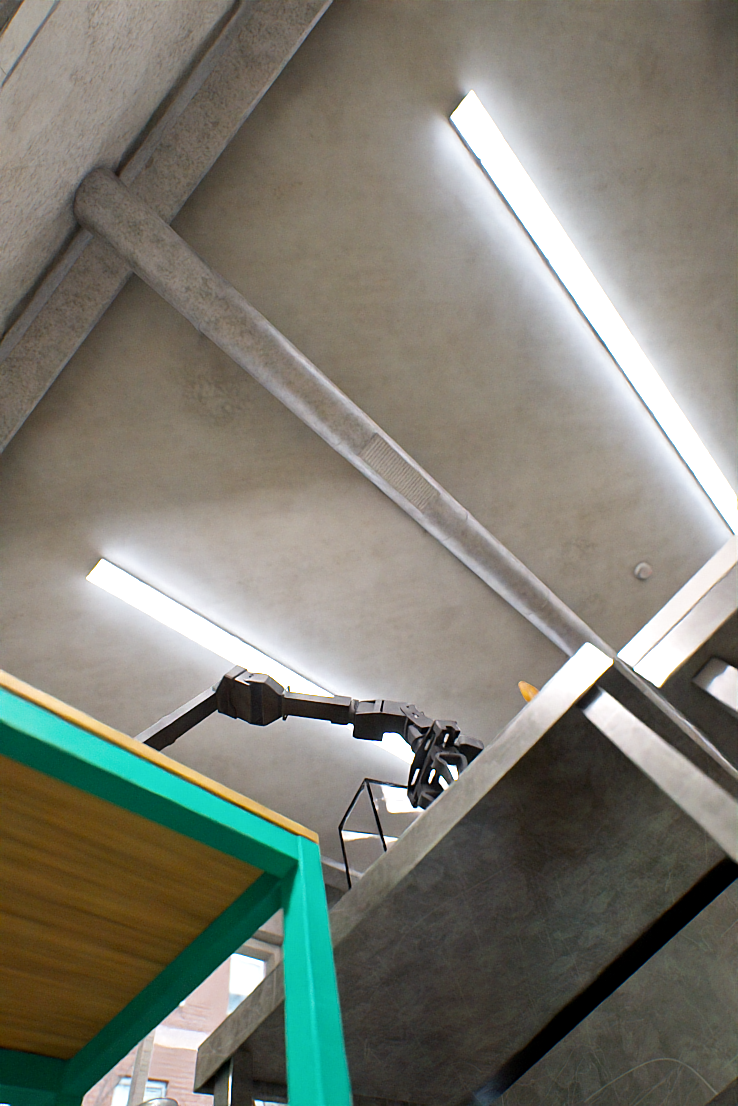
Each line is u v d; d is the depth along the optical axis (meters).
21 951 0.494
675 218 2.278
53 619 2.210
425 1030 0.678
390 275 2.058
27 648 2.226
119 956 0.530
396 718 0.775
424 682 2.877
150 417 2.019
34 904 0.477
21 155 1.203
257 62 1.576
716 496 2.849
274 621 2.491
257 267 1.927
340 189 1.905
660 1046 0.671
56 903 0.484
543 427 2.486
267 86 1.623
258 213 1.866
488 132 1.903
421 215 2.008
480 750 0.733
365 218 1.961
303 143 1.824
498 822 0.559
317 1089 0.335
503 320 2.244
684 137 2.160
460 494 2.502
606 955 0.731
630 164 2.143
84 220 1.545
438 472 2.429
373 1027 0.643
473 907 0.605
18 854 0.453
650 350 2.485
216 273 1.695
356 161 1.886
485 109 1.932
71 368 1.890
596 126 2.055
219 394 2.054
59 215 1.491
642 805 0.618
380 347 2.150
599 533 2.814
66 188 1.433
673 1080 0.643
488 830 0.559
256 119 1.765
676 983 0.698
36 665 2.264
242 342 1.742
